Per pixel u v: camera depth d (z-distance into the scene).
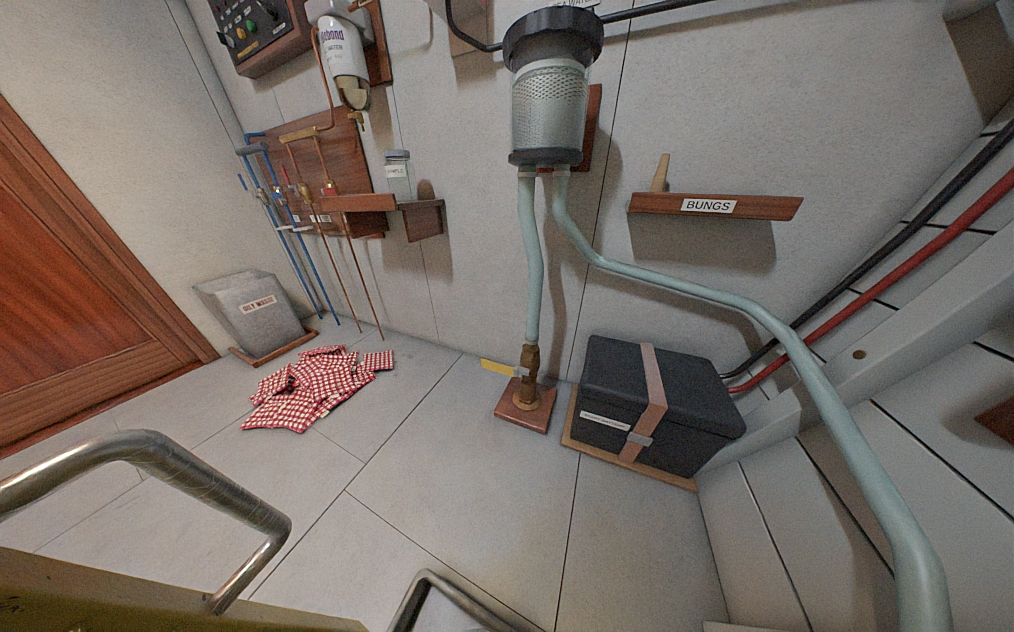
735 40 0.340
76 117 0.606
